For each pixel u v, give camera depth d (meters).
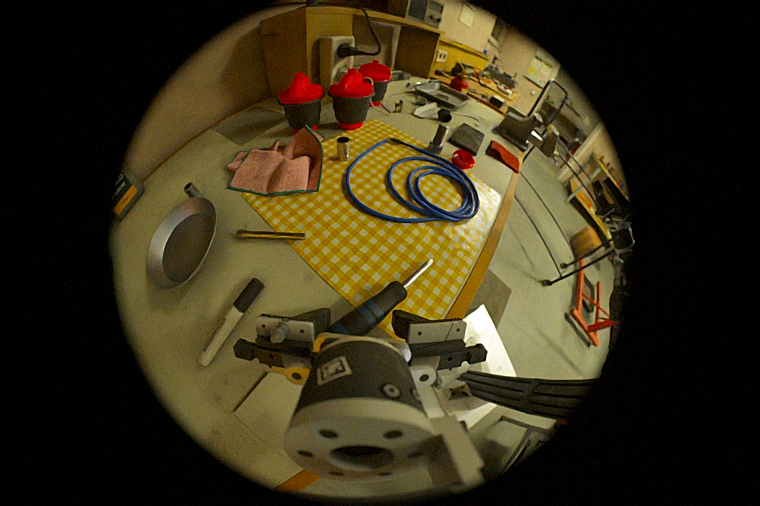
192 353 0.148
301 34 0.222
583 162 1.627
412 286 0.222
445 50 0.737
